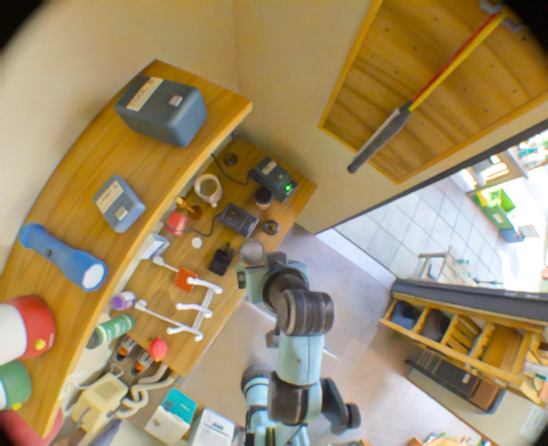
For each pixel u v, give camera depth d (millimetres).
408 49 206
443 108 249
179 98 186
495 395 738
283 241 1574
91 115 234
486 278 1723
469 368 834
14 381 149
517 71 125
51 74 142
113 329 512
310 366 162
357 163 424
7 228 185
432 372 1320
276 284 230
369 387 1483
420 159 377
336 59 312
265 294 246
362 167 569
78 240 216
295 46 329
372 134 411
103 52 182
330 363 703
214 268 658
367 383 1486
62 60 142
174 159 240
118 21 164
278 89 477
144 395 768
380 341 1540
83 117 224
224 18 303
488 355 637
